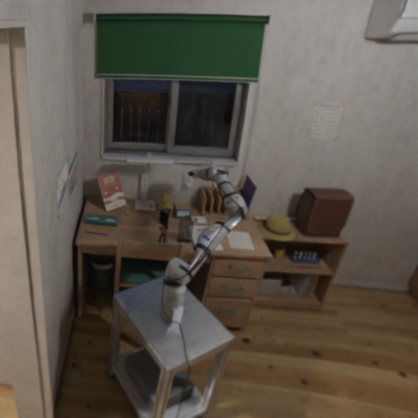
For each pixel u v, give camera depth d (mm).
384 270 2276
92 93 2279
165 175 2382
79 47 2038
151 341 1354
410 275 2247
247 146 2177
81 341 2115
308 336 2004
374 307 2179
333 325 2065
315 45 1856
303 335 2014
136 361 1708
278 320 2143
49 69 1297
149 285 1675
